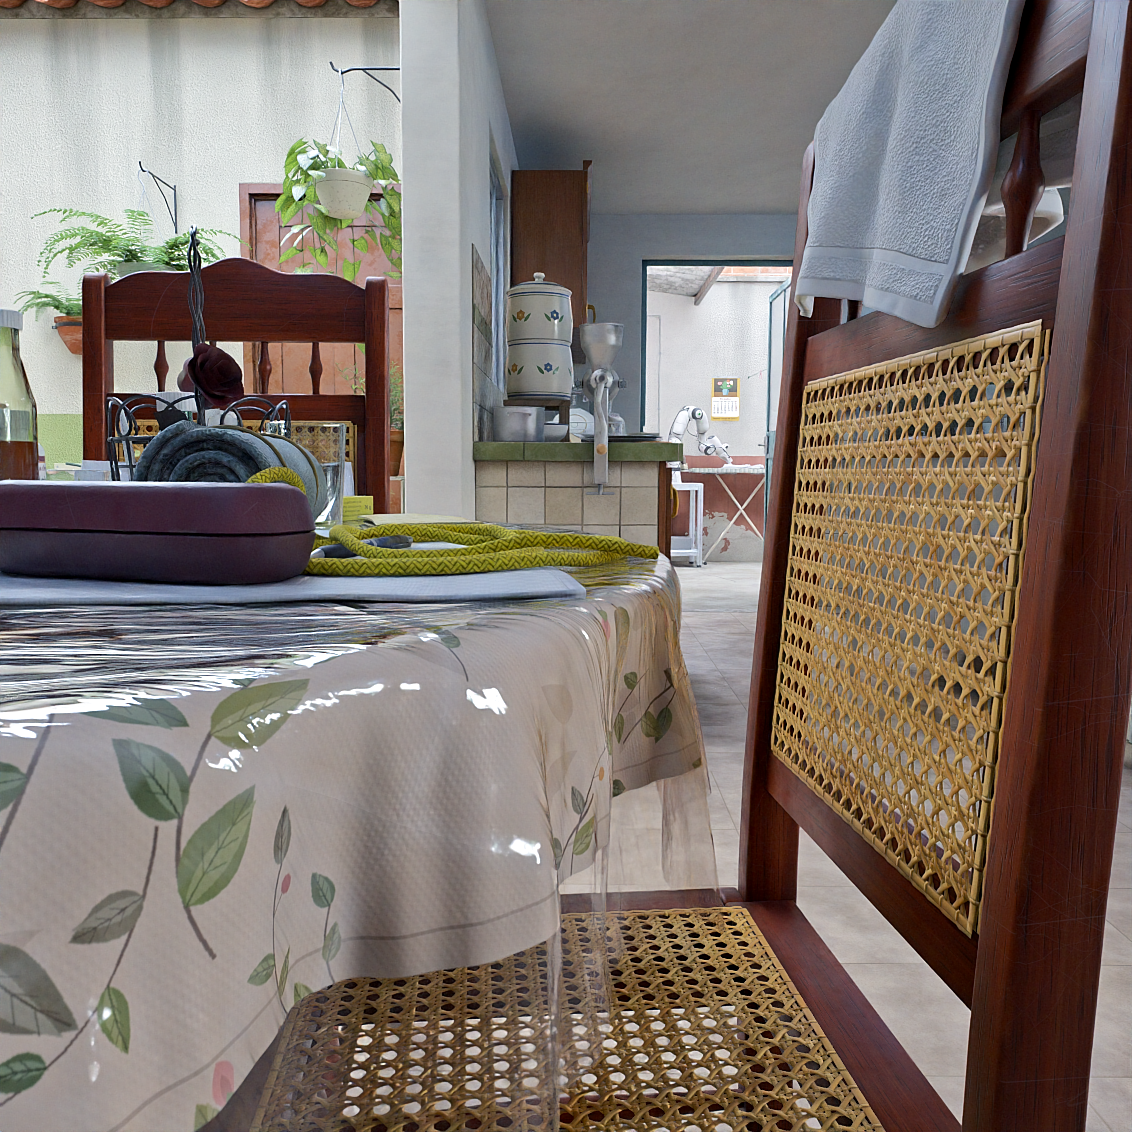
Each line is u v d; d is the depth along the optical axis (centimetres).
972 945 47.2
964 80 51.8
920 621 54.4
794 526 77.1
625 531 283.1
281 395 135.2
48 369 418.9
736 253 552.3
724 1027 62.5
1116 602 40.8
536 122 407.4
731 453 895.3
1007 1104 42.6
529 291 315.1
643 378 569.5
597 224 551.6
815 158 74.4
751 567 846.6
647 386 890.3
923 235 53.1
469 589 40.1
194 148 409.5
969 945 47.4
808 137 423.9
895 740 56.7
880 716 326.8
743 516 900.5
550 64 349.4
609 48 336.0
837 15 310.8
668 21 315.6
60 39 405.9
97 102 408.2
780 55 340.9
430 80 242.6
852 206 64.2
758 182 489.9
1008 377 47.0
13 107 408.7
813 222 67.0
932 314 52.1
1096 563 40.6
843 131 64.8
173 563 41.3
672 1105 54.8
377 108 407.2
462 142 249.0
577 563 50.8
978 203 50.3
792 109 391.4
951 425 559.1
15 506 43.8
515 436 279.8
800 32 323.0
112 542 42.0
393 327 421.4
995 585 47.0
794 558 76.1
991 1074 43.1
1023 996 42.1
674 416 892.6
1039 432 44.2
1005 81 48.3
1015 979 42.0
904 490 356.6
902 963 161.5
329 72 406.0
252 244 416.3
